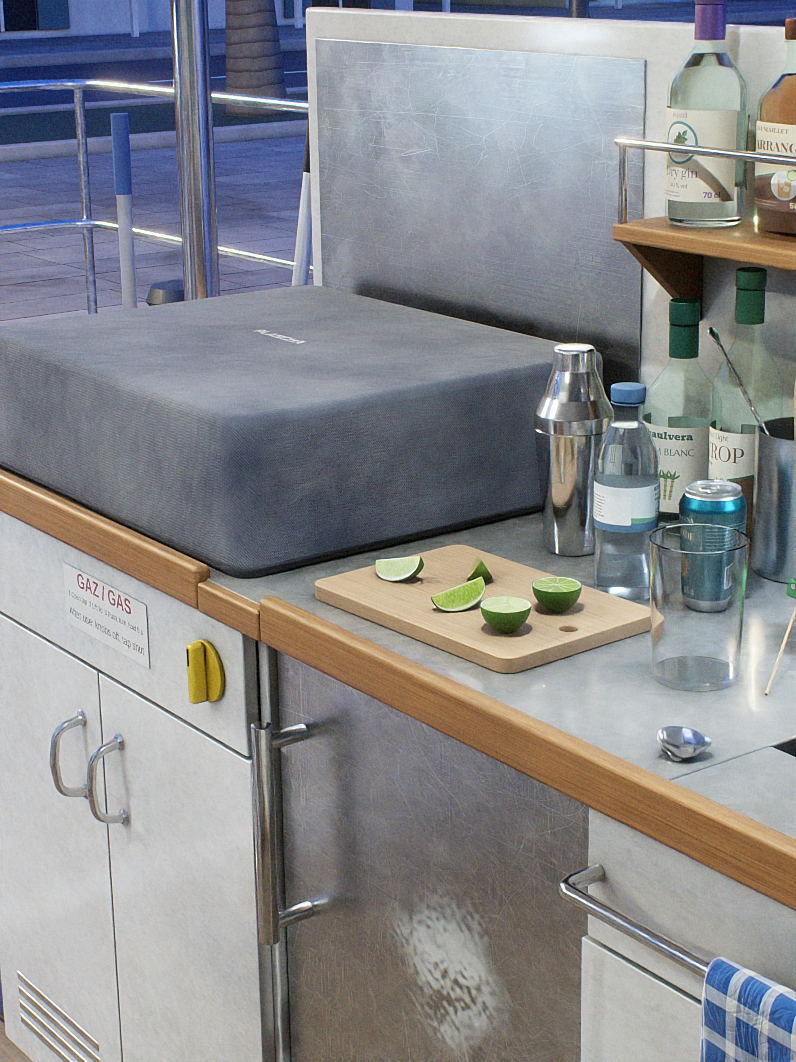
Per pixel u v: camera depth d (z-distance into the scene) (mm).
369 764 1969
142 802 2339
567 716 1730
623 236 2156
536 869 1775
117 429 2263
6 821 2689
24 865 2666
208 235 3276
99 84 4731
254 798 2044
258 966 2180
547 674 1826
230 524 2095
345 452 2137
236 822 2160
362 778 1984
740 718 1719
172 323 2539
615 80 2292
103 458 2300
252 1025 2216
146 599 2236
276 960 2181
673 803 1542
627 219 2318
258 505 2089
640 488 1972
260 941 2090
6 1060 2933
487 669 1841
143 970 2422
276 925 2083
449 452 2220
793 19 1970
